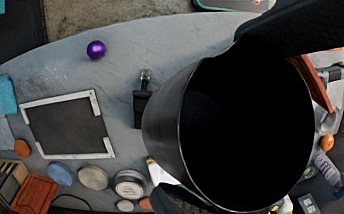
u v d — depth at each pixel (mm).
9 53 748
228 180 128
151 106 121
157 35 386
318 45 56
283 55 80
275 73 99
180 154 64
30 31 936
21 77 406
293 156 91
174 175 90
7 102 420
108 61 407
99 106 455
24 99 436
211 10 996
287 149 99
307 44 61
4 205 448
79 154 513
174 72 424
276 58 81
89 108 452
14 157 540
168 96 84
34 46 1004
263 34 74
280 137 110
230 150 174
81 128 477
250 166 127
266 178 99
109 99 448
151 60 410
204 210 70
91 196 616
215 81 168
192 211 63
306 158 79
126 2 1108
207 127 184
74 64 404
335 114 442
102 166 544
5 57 715
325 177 476
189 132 180
